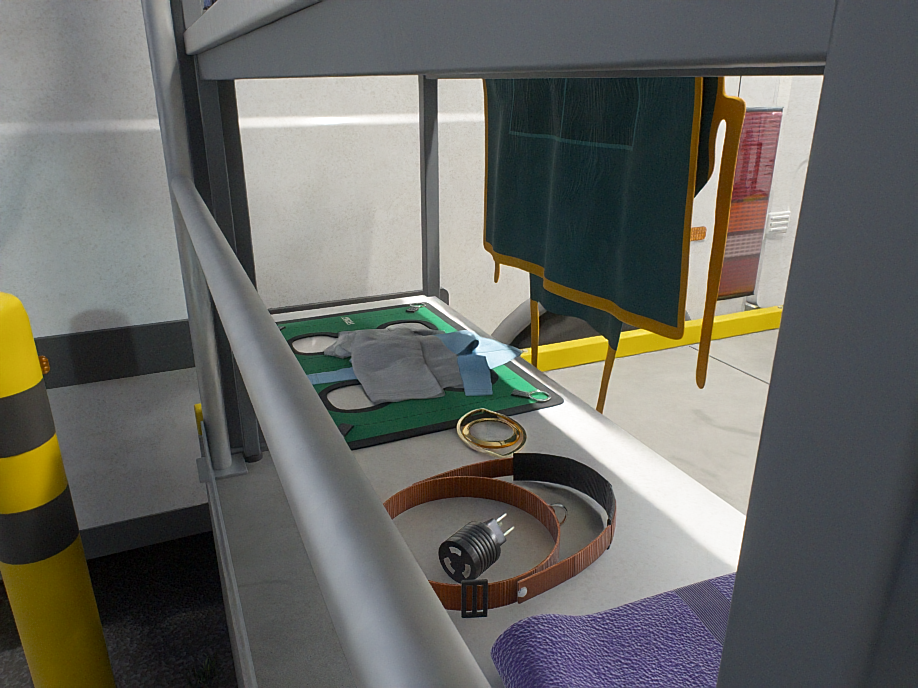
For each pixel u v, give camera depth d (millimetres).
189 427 1582
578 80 978
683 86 791
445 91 1576
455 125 1600
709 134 808
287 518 1217
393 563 224
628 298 938
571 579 623
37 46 1249
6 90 1252
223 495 1286
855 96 103
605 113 931
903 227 99
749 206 2033
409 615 201
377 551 228
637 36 150
